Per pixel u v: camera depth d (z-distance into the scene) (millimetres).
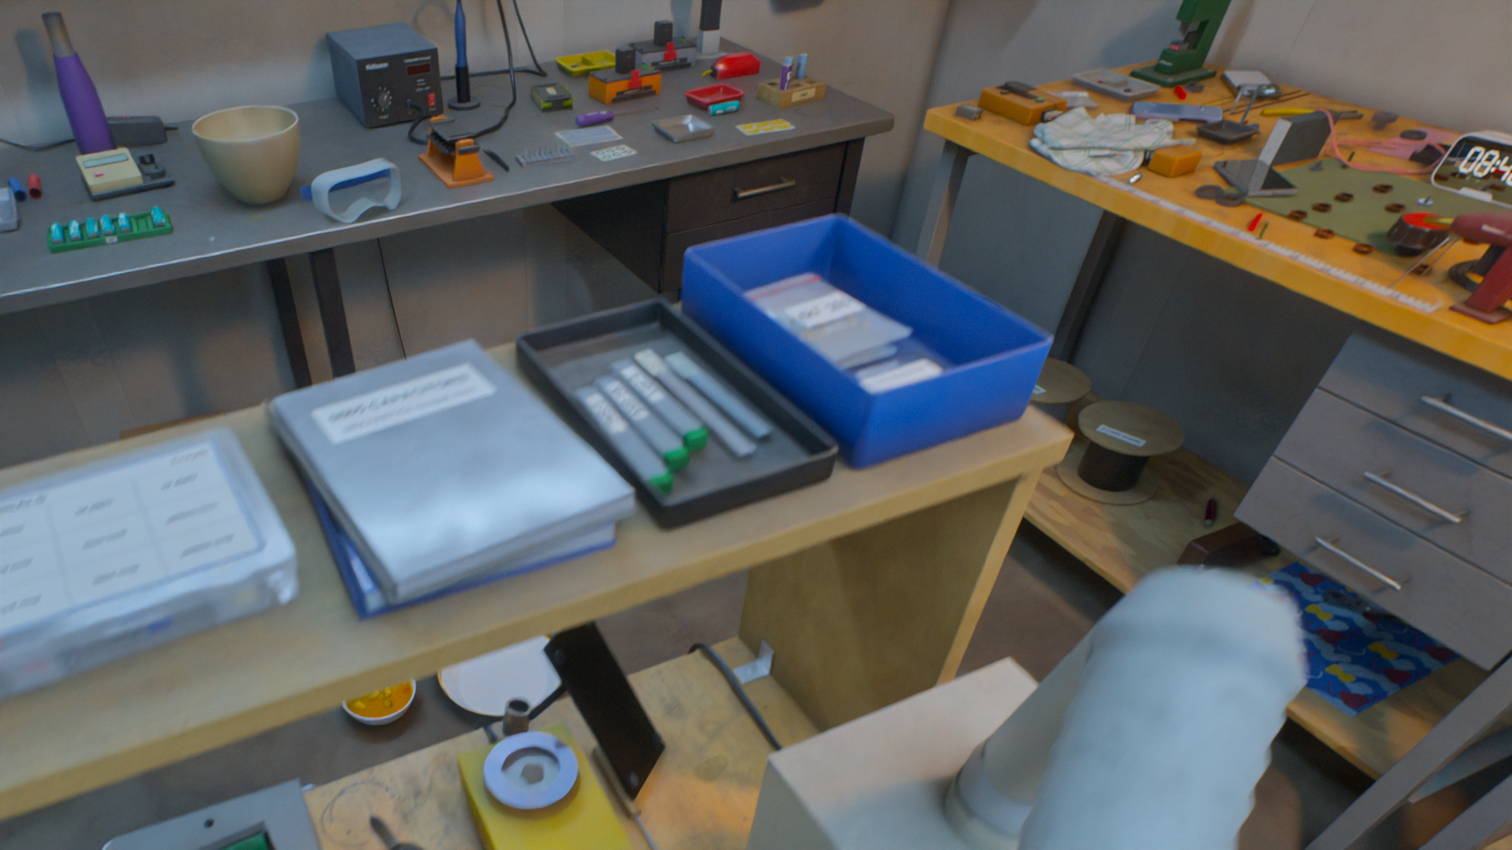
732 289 583
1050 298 2595
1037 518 2173
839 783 566
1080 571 2313
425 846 819
